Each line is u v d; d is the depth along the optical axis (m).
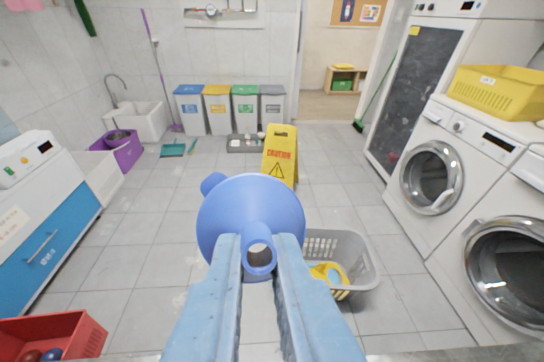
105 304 1.132
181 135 2.643
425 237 1.342
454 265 1.127
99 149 2.003
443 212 1.217
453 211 1.146
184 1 2.081
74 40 1.943
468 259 1.009
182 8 2.113
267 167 1.605
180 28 2.226
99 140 2.011
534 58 1.260
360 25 3.629
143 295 1.171
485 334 0.983
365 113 2.718
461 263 1.045
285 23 2.254
